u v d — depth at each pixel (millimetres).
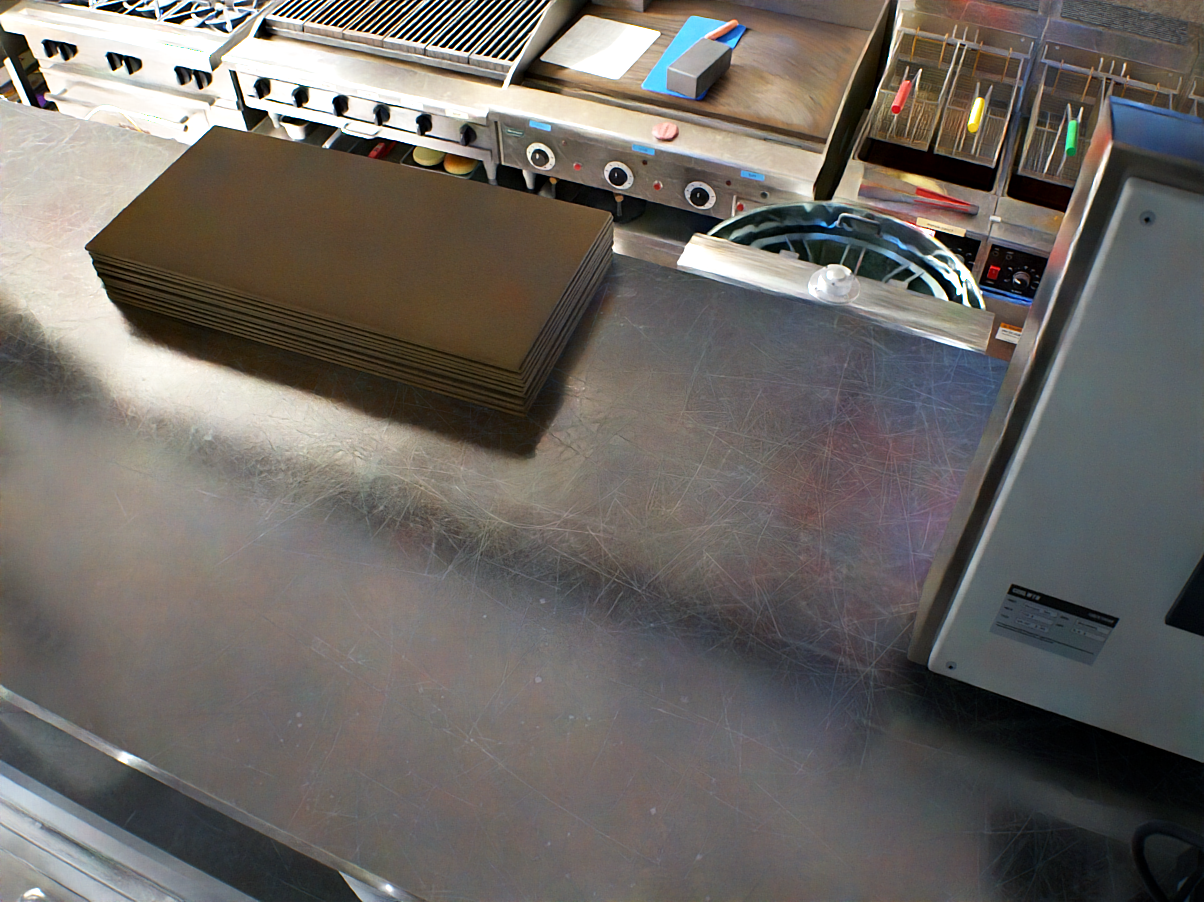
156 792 1018
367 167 909
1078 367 458
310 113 3024
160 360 842
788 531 722
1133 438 466
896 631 669
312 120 3043
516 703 642
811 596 688
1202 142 422
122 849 984
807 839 583
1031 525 515
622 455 769
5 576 706
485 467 763
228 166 916
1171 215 404
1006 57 2636
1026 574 533
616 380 818
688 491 746
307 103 3008
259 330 841
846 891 563
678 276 896
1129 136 417
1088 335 447
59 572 708
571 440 779
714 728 629
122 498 750
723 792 602
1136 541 495
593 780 609
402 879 572
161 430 792
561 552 714
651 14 3012
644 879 570
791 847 580
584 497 744
